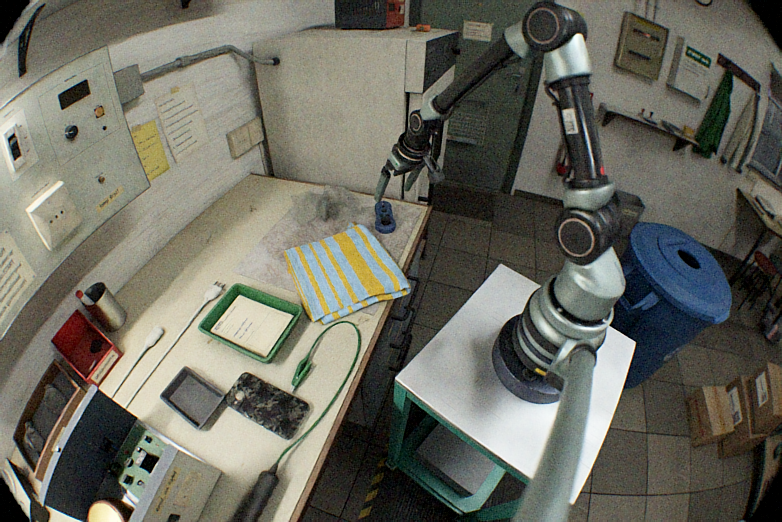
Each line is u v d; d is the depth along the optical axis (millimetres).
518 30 316
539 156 2383
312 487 416
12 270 291
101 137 425
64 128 341
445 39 943
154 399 490
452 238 2232
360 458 1188
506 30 334
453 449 940
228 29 785
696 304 875
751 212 1767
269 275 735
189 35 664
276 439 468
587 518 937
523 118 2216
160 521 265
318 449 461
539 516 110
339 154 1051
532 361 468
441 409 495
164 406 484
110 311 565
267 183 1053
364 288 696
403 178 1090
